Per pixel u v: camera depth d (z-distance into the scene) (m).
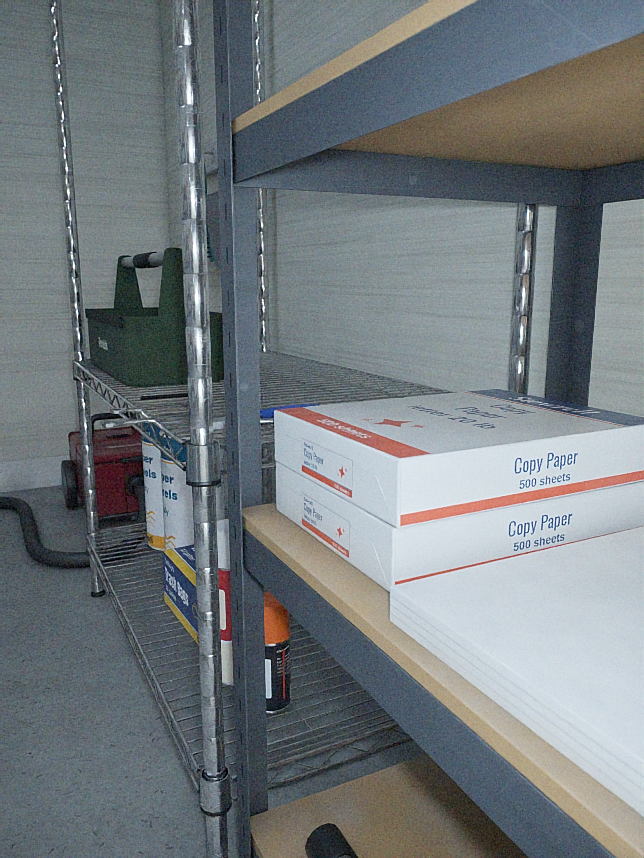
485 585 0.463
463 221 1.027
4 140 2.199
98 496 1.964
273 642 0.890
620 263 0.788
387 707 0.453
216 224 1.797
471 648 0.391
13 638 1.404
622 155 0.716
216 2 0.598
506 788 0.350
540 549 0.564
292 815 0.777
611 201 0.783
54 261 2.326
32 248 2.290
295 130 0.494
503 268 0.960
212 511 0.730
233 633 0.725
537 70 0.288
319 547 0.597
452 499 0.511
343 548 0.566
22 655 1.340
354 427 0.587
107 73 2.294
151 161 2.405
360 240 1.297
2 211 2.232
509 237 0.943
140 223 2.426
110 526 2.042
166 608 1.530
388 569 0.506
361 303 1.315
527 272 0.858
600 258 0.812
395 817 0.774
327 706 1.176
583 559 0.505
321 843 0.694
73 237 1.427
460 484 0.512
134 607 1.535
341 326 1.395
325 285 1.440
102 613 1.508
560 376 0.866
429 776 0.837
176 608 1.170
